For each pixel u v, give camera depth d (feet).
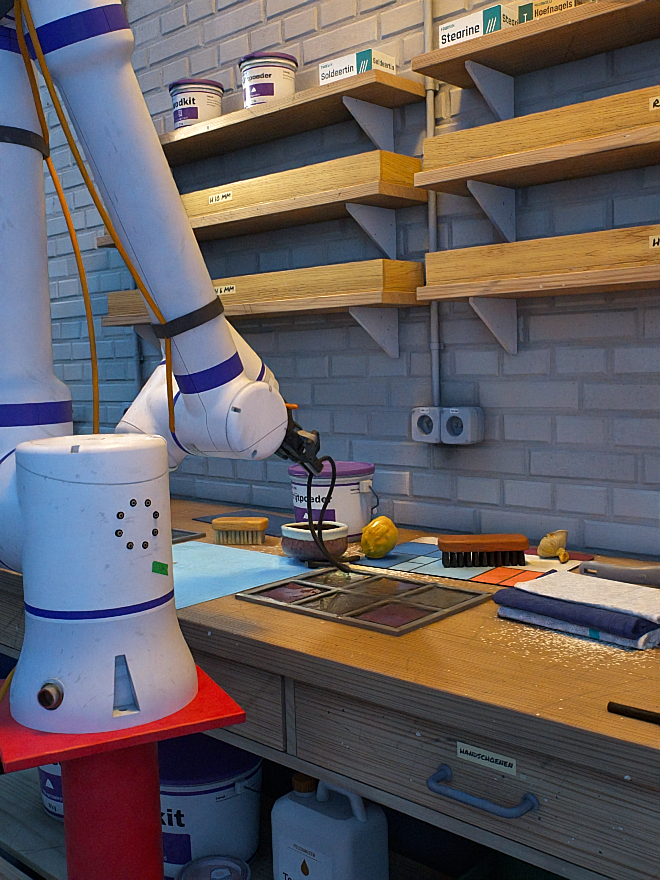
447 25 5.229
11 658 9.067
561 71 5.194
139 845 3.191
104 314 8.483
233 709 3.104
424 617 3.986
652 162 4.790
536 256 4.849
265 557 5.389
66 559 2.961
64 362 9.029
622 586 3.975
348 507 5.708
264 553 5.501
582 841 3.024
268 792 7.489
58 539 2.960
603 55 5.023
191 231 3.533
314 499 5.705
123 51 3.228
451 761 3.367
